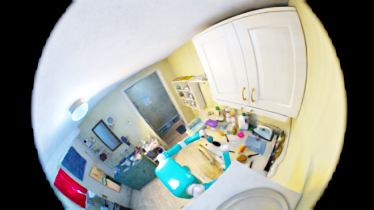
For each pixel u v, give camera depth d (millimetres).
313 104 104
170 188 534
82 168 664
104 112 1284
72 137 615
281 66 270
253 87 507
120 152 1595
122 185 1426
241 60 461
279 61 265
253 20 227
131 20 165
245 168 165
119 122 1513
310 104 130
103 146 1317
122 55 401
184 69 1581
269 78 375
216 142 1084
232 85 653
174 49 1204
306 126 143
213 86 837
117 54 341
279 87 343
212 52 593
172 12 233
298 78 207
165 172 678
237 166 180
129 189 1533
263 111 527
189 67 1434
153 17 217
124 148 1647
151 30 323
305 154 91
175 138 2856
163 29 377
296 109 282
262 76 410
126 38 260
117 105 1433
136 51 494
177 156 2232
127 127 1633
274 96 401
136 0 87
